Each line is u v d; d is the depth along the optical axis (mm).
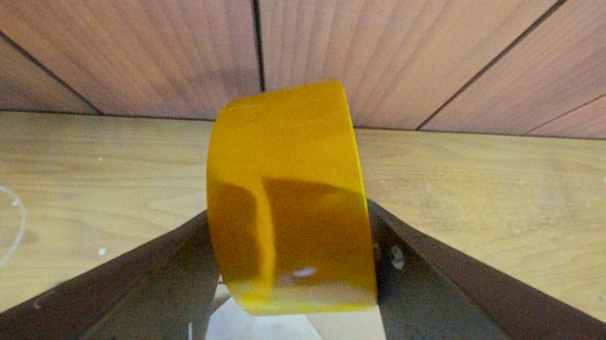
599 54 163
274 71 176
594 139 289
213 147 76
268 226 67
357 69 175
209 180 72
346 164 65
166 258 51
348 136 67
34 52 158
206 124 233
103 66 170
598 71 178
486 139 264
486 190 238
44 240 178
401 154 244
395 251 63
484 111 228
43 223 183
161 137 222
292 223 66
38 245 177
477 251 212
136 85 189
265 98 89
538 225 229
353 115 233
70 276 171
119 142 215
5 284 165
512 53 161
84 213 189
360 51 159
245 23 139
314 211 65
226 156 74
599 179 259
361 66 172
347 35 147
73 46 153
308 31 145
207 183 72
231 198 69
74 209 189
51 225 183
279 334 167
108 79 183
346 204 64
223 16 135
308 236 66
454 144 256
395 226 67
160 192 202
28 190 191
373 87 194
